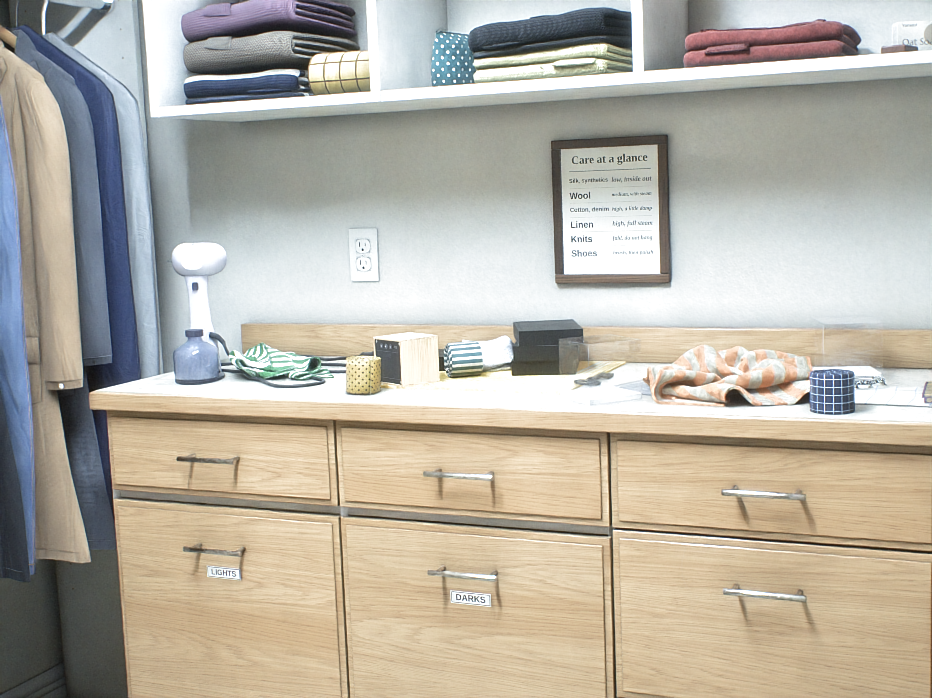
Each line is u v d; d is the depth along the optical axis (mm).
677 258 2483
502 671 2156
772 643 1960
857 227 2339
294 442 2262
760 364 2136
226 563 2358
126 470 2424
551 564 2092
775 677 1965
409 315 2735
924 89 2262
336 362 2693
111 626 3144
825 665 1931
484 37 2282
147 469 2403
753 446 1931
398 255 2727
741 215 2422
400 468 2182
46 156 2418
